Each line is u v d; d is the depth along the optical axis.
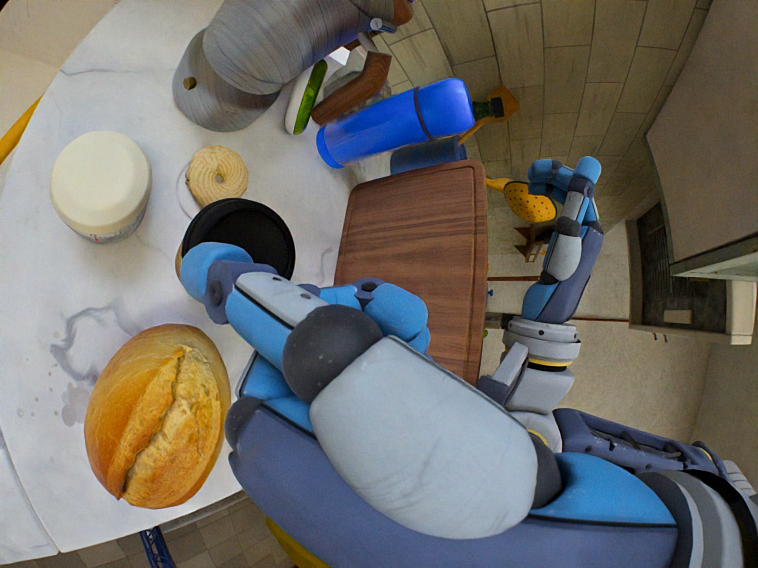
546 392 0.133
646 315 0.525
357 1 0.060
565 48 0.163
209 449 0.101
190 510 0.122
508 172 0.532
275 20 0.065
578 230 0.119
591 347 1.084
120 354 0.083
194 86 0.095
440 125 0.197
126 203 0.073
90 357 0.082
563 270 0.129
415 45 0.223
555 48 0.170
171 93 0.105
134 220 0.086
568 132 0.328
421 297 0.239
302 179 0.250
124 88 0.071
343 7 0.063
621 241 0.808
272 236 0.116
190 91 0.099
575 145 0.356
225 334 0.182
